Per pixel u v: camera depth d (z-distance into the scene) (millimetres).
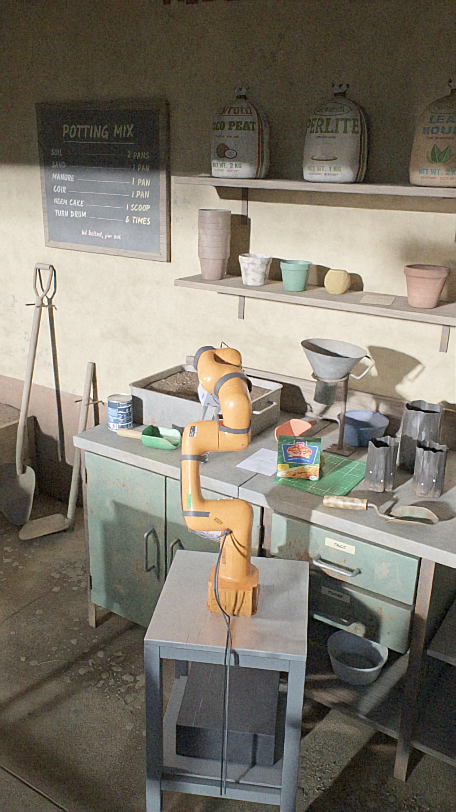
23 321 3439
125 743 2167
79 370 3318
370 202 2332
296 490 2061
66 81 2888
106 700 2333
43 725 2228
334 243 2441
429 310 2136
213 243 2501
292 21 2312
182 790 1803
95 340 3206
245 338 2752
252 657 1637
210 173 2635
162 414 2464
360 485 2104
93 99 2839
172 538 2291
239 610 1745
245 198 2575
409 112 2189
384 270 2369
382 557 1872
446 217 2213
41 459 3658
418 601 1870
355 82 2254
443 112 1941
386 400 2463
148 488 2289
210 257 2518
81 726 2227
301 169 2433
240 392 1712
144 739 2184
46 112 2952
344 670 2236
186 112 2621
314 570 2044
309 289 2431
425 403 2226
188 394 2599
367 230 2364
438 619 2084
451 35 2069
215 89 2530
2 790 2004
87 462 2418
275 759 1854
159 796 1817
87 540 2564
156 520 2310
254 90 2449
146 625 2483
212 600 1745
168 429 2360
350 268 2433
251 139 2299
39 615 2748
